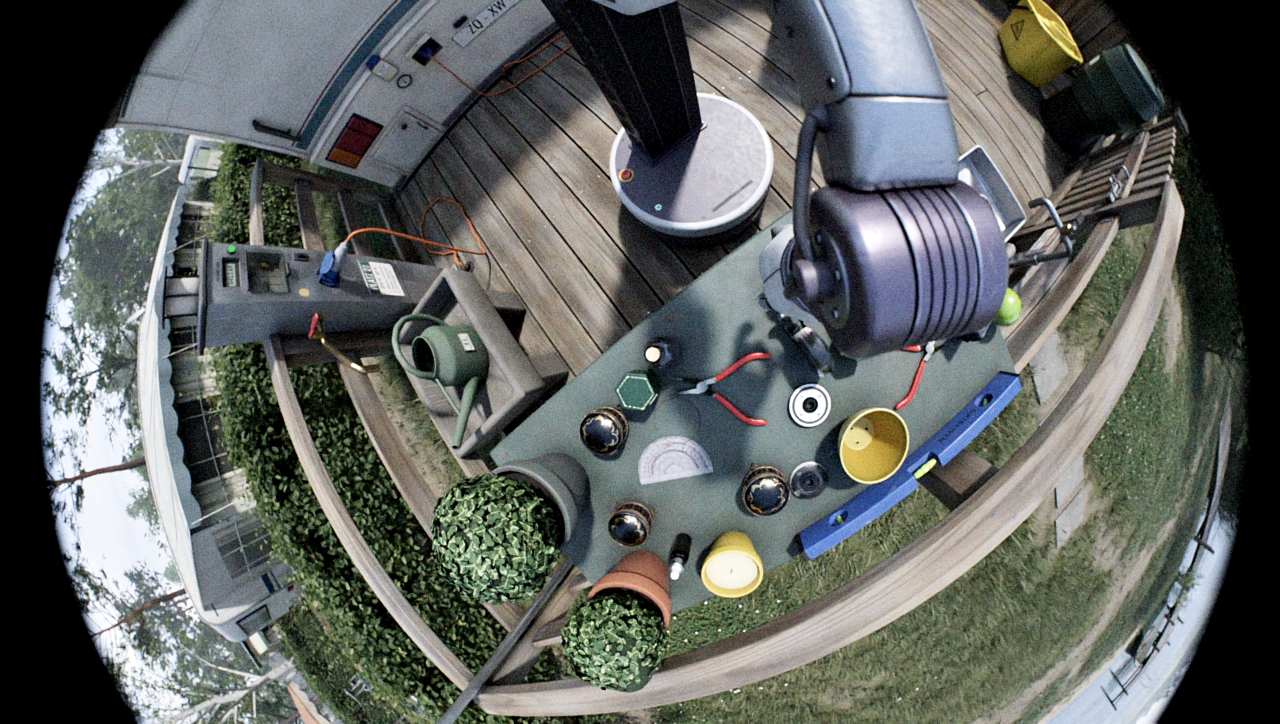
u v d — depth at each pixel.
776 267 0.210
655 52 0.478
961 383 0.382
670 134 0.801
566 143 1.174
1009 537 1.349
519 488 0.380
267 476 1.243
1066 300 0.335
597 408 0.523
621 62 0.468
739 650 0.364
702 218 0.898
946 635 1.551
